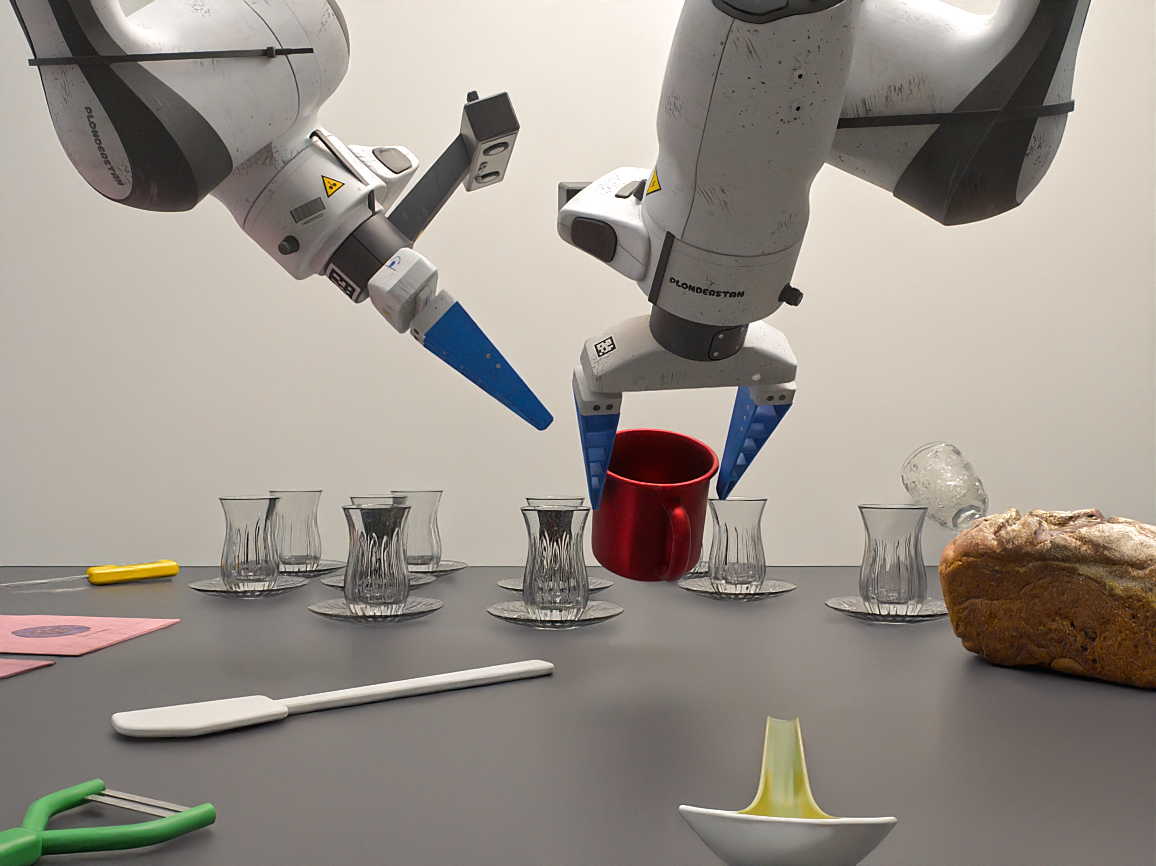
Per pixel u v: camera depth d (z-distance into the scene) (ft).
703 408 4.290
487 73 4.281
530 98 4.283
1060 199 4.308
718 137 1.637
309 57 2.031
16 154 4.259
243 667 2.369
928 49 1.715
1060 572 2.243
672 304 1.877
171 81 1.837
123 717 1.832
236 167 2.240
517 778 1.592
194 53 1.848
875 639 2.710
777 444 4.293
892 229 4.300
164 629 2.845
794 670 2.344
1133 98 4.312
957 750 1.733
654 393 4.288
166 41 1.850
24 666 2.333
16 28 4.260
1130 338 4.310
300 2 2.007
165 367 4.265
